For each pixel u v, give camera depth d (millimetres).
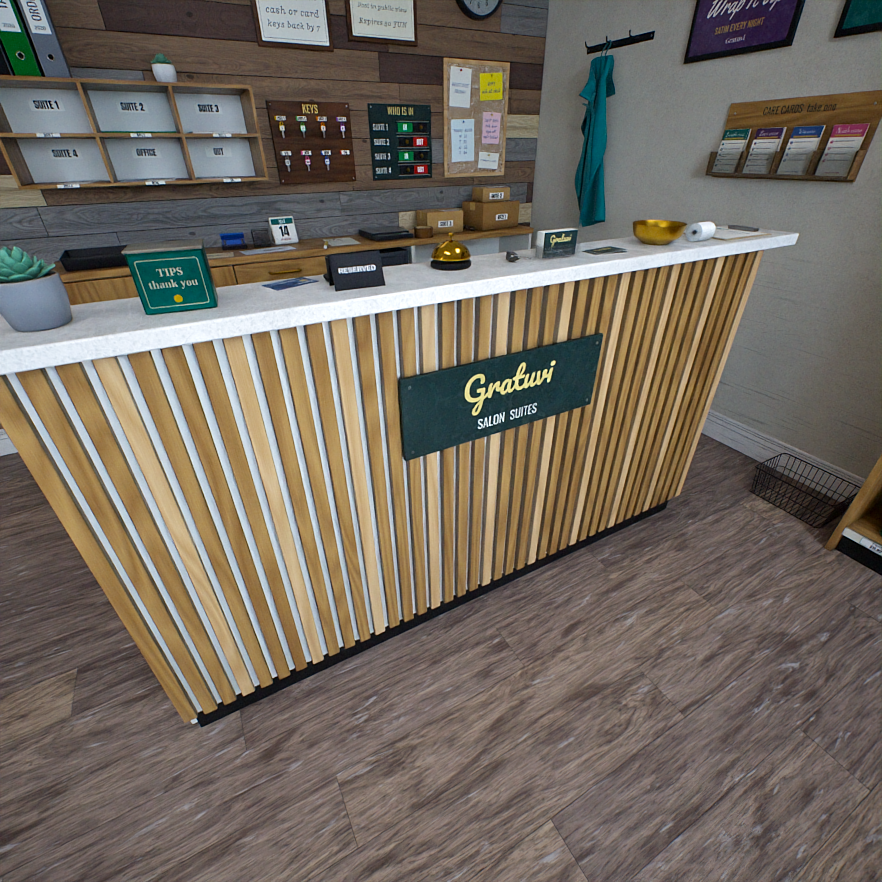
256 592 1019
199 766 1107
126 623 900
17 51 1538
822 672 1285
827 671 1288
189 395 756
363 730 1172
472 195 2699
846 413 1803
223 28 1938
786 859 949
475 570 1384
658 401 1426
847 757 1106
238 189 2228
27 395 652
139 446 756
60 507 742
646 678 1277
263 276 2141
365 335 855
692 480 2034
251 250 2181
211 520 882
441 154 2604
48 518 1875
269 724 1187
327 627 1186
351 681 1281
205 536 892
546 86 2668
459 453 1119
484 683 1271
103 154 1751
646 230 1089
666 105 2096
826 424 1874
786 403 1986
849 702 1215
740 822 1002
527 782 1071
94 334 609
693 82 1971
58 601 1524
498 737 1154
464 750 1130
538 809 1027
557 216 2861
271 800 1047
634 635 1390
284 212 2368
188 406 763
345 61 2191
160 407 742
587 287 1062
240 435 851
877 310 1639
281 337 783
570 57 2474
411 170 2551
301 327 811
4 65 1539
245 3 1935
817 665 1303
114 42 1810
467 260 922
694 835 984
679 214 2178
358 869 945
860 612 1449
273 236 2352
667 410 1473
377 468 1018
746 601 1489
